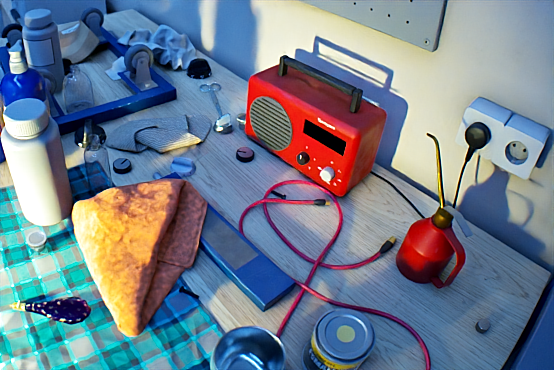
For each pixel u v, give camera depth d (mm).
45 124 564
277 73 771
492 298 386
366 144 603
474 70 526
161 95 950
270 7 940
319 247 543
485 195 518
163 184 624
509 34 466
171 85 981
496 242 473
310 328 417
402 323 390
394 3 627
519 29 450
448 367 316
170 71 1111
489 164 511
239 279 486
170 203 587
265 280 480
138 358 394
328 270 500
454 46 553
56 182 582
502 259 440
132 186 621
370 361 355
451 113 572
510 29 463
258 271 495
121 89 1027
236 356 386
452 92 566
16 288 485
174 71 1111
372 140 615
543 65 422
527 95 448
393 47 662
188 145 802
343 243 543
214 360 341
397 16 626
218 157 768
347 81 773
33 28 944
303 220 599
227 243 547
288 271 509
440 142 596
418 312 403
